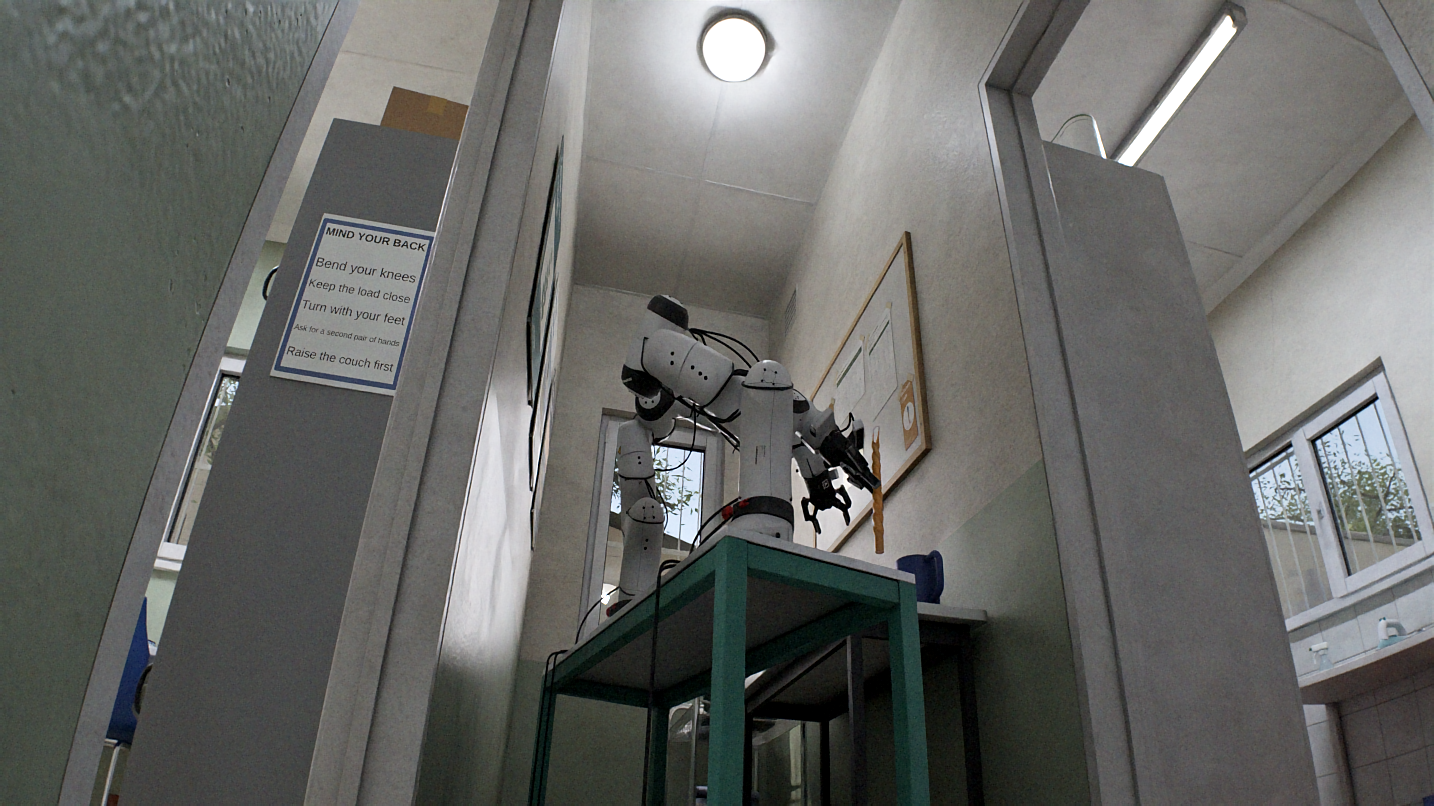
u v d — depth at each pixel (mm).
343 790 1053
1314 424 3378
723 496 3955
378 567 1211
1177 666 1505
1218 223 3652
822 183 3615
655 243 4020
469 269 1485
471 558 1447
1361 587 3017
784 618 1535
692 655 1821
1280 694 1527
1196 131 3215
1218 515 1697
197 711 1346
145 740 1301
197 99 324
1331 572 3183
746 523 1403
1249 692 1513
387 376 1717
